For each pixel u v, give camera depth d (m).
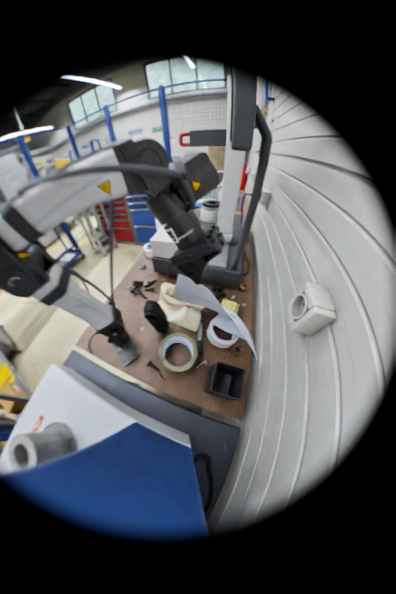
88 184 0.139
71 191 0.138
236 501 0.148
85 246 2.849
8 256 0.137
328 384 0.123
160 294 0.559
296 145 0.250
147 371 0.413
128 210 2.034
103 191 0.150
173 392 0.368
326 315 0.147
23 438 0.154
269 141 0.186
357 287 0.111
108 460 0.095
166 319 0.445
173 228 0.216
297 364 0.204
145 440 0.175
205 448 0.271
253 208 0.314
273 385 0.255
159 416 0.334
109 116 1.391
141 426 0.230
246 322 0.468
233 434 0.280
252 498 0.123
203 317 0.504
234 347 0.405
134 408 0.352
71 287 0.255
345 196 0.122
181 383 0.381
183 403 1.008
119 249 2.535
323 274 0.185
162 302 0.560
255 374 0.359
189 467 0.131
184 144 0.419
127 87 2.382
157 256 0.595
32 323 1.705
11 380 0.810
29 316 1.797
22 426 0.238
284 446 0.143
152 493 0.070
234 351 0.401
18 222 0.127
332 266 0.164
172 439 0.226
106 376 0.415
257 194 0.284
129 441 0.152
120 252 2.463
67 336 1.516
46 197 0.130
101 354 0.463
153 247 0.563
